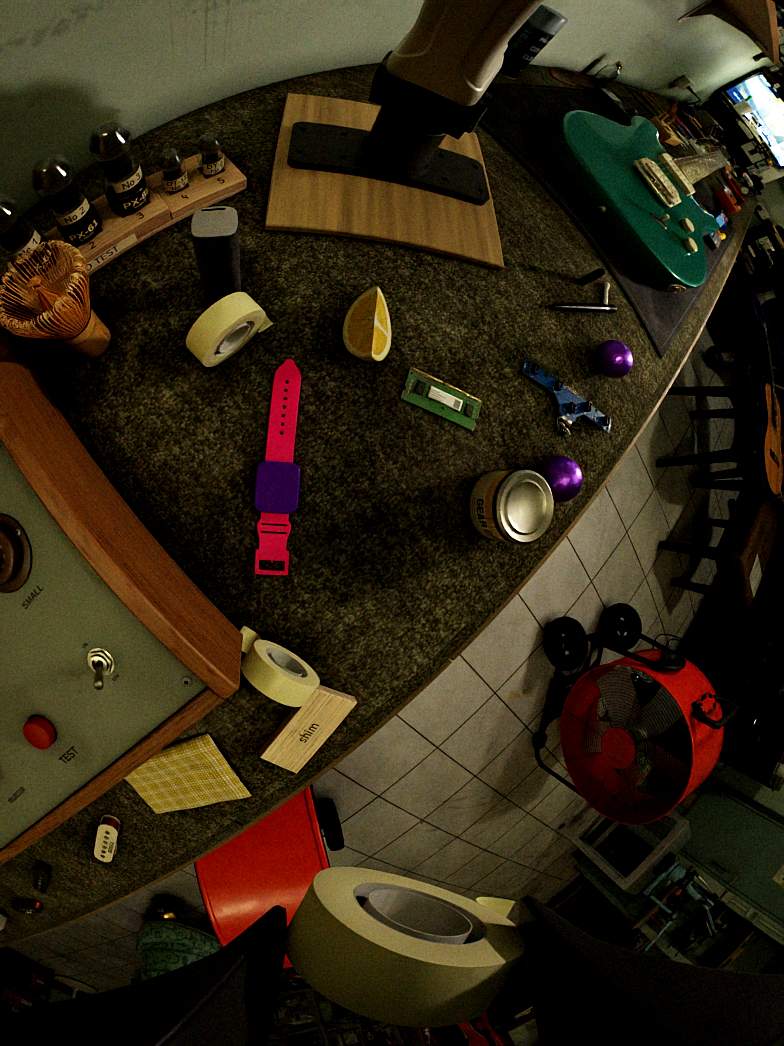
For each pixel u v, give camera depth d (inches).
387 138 8.23
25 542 6.07
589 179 11.34
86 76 3.54
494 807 56.23
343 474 11.29
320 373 10.81
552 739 57.55
